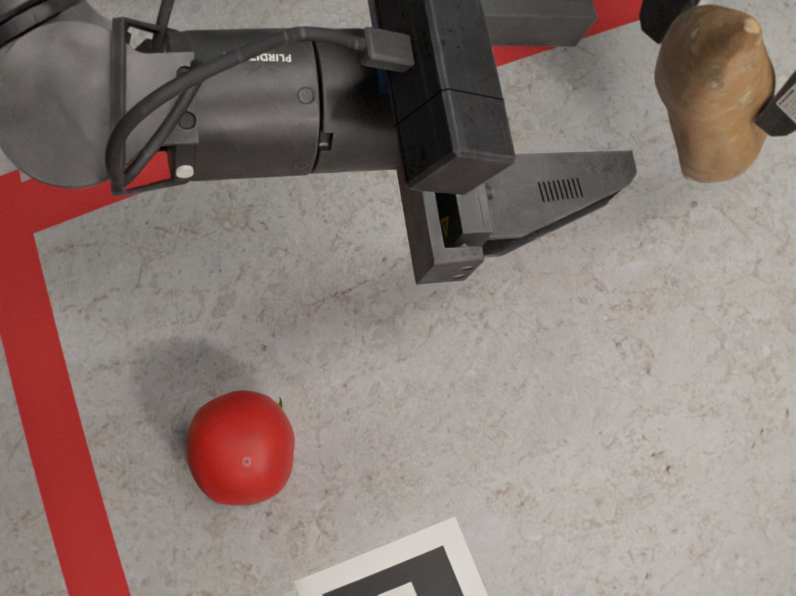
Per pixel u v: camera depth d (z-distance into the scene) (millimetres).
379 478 575
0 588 567
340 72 370
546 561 559
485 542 564
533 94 631
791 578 550
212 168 371
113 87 330
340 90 369
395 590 559
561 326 593
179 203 622
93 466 583
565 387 584
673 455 571
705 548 557
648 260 601
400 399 586
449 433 580
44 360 600
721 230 604
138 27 354
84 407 592
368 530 568
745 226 604
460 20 330
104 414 591
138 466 582
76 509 577
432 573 560
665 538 560
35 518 576
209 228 617
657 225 606
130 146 341
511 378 587
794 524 558
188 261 612
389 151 387
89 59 334
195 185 625
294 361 594
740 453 570
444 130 315
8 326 607
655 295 595
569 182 399
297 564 565
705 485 566
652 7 437
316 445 581
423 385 588
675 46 391
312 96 366
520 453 575
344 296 603
